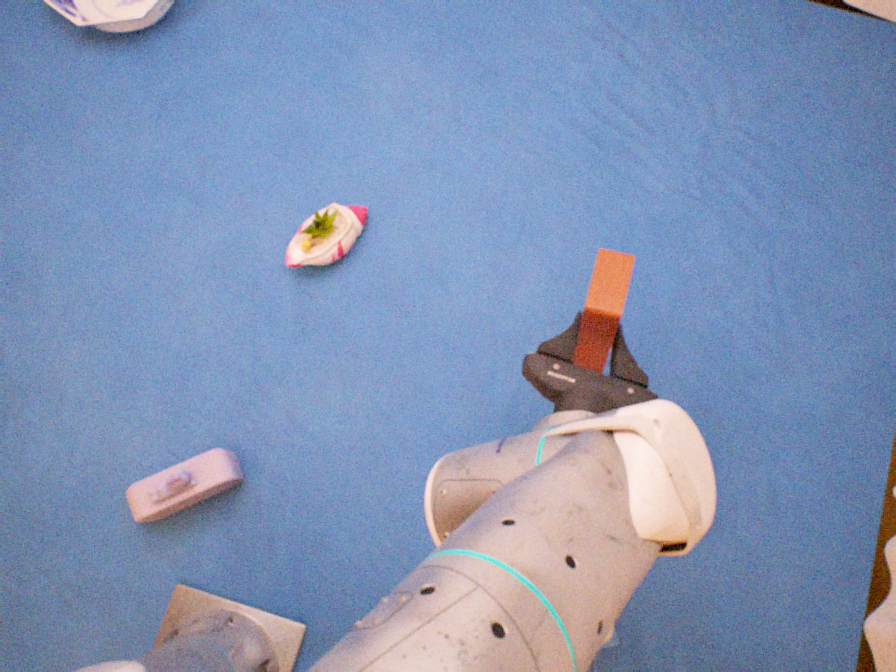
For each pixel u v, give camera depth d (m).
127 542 0.986
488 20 1.173
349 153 1.118
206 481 0.928
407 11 1.176
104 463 1.010
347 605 0.969
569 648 0.369
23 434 1.019
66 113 1.132
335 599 0.971
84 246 1.082
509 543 0.394
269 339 1.051
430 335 1.054
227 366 1.042
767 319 1.061
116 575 0.976
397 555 0.984
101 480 1.005
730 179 1.111
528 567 0.381
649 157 1.119
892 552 0.971
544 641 0.356
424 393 1.034
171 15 1.172
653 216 1.097
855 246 1.088
